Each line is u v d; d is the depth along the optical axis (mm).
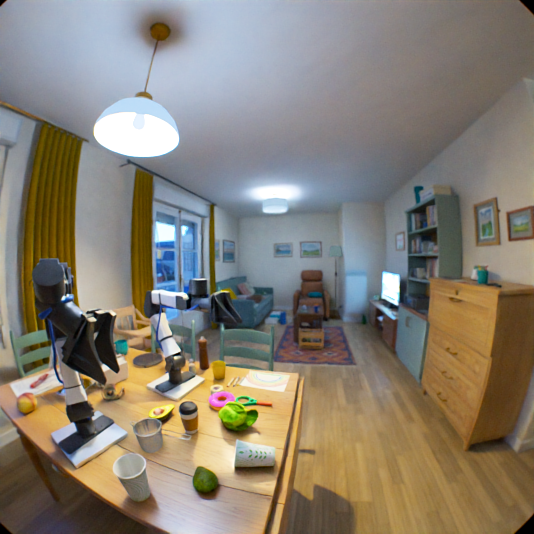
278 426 661
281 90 1294
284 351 3057
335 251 4641
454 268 1737
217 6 648
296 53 959
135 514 293
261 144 2097
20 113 966
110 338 376
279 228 5834
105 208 1983
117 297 2156
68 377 465
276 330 4057
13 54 525
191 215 3719
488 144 1167
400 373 2135
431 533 486
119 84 1051
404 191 3094
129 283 2344
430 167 2190
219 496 382
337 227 5485
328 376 2282
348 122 1640
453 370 1236
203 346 1086
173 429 620
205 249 4240
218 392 824
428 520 559
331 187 3463
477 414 877
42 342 1184
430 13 542
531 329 793
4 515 345
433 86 1027
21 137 1035
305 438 1363
